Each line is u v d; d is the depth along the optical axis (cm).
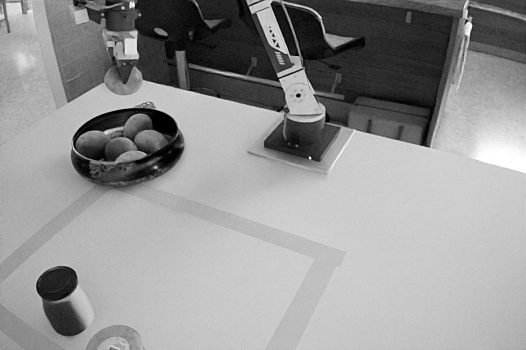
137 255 78.5
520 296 70.0
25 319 67.2
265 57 293.0
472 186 93.4
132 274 75.1
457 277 74.0
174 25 225.0
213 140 108.4
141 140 97.7
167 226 84.4
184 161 101.4
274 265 76.5
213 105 122.6
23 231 83.3
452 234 82.1
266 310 69.2
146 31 234.9
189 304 70.2
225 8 286.4
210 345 64.5
